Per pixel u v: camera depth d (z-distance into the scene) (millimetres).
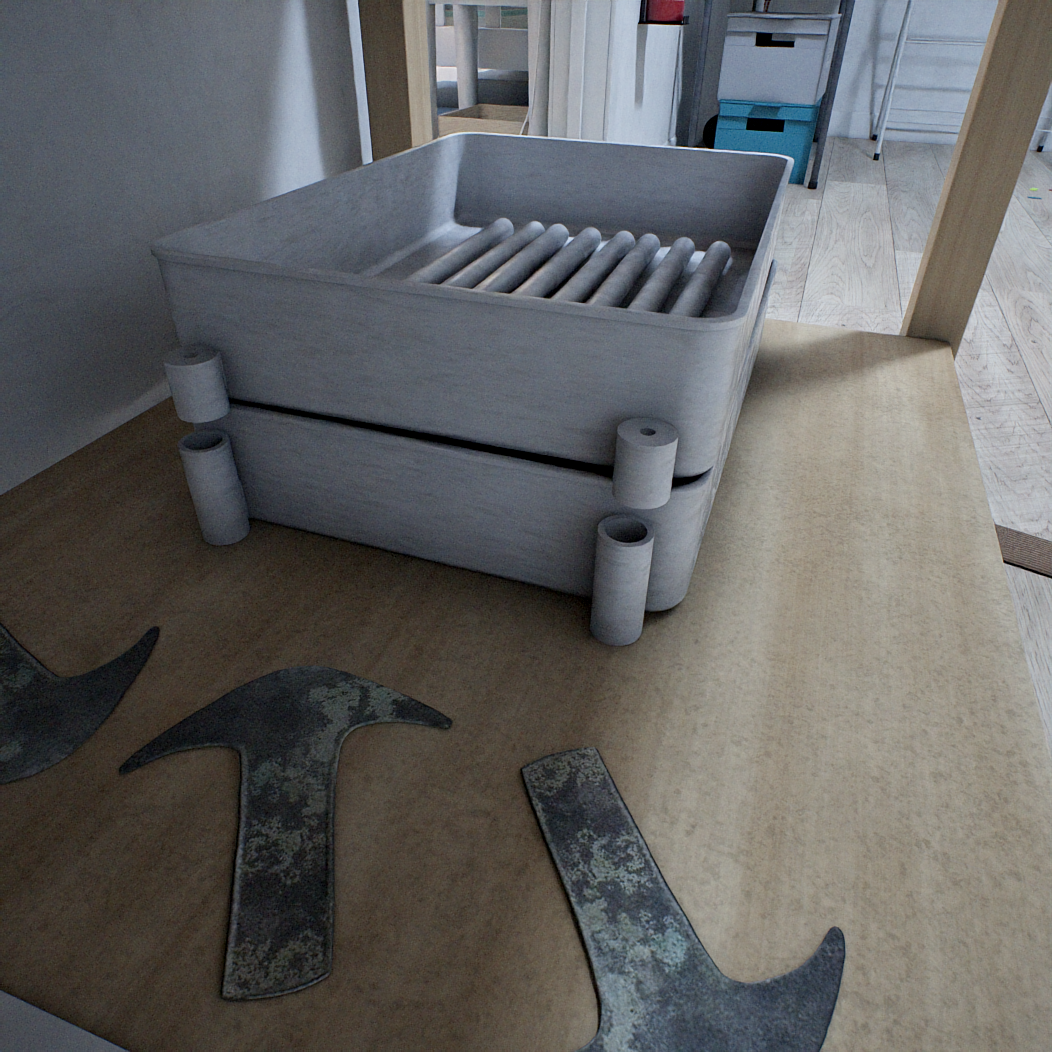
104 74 546
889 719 353
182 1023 245
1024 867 295
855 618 410
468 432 387
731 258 661
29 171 509
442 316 357
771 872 291
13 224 506
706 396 341
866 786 323
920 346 728
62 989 253
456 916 275
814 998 254
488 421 380
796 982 258
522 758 332
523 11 2166
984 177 662
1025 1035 247
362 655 381
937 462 548
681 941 268
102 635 389
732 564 447
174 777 321
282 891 280
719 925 274
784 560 451
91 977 256
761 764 332
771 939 270
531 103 1886
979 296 1535
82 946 264
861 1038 245
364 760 329
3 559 438
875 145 3035
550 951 266
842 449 561
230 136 672
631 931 270
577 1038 244
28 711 346
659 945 267
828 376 668
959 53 2935
